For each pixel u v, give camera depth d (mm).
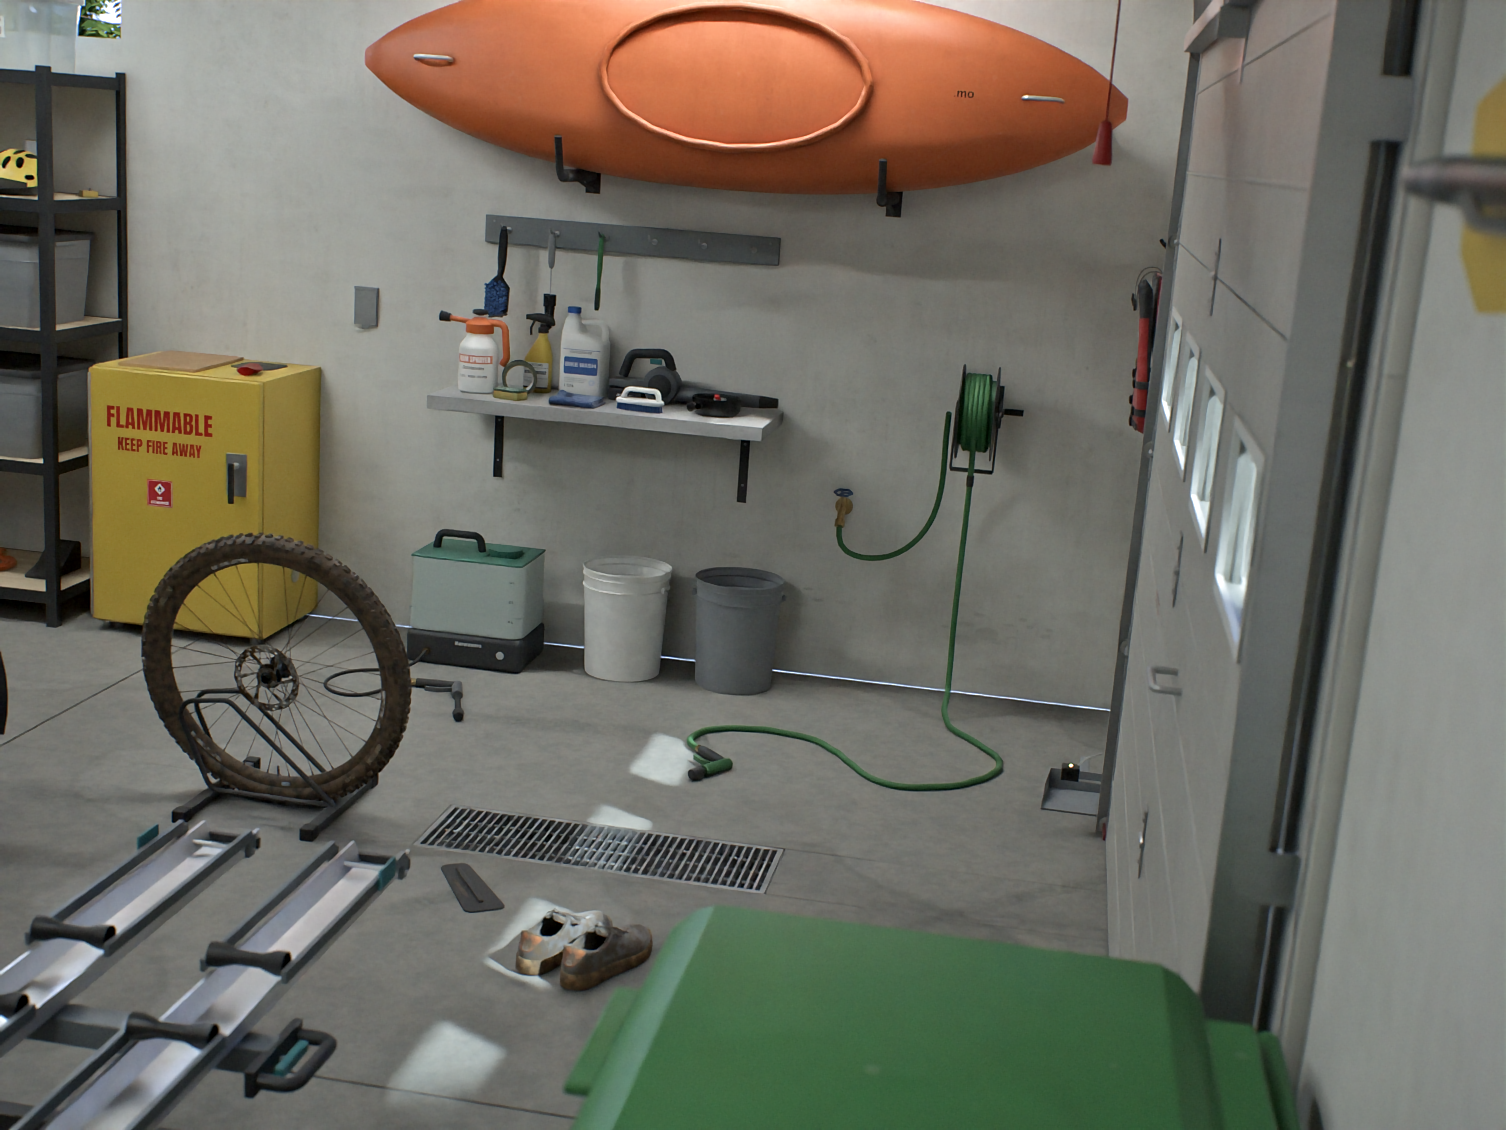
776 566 6164
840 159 5481
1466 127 1591
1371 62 1746
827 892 4428
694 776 5112
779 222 5911
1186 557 3165
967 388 5645
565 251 6057
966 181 5529
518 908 4213
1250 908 1949
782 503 6113
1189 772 2666
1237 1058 1736
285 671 4651
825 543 6117
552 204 6030
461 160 6052
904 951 1845
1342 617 1807
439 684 5754
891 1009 1719
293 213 6195
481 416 6233
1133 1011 1750
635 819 4807
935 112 5402
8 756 4931
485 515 6309
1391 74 1785
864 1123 1515
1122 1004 1763
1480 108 1316
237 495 5925
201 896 4155
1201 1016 1816
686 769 5211
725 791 5059
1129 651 4706
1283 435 1836
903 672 6166
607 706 5725
